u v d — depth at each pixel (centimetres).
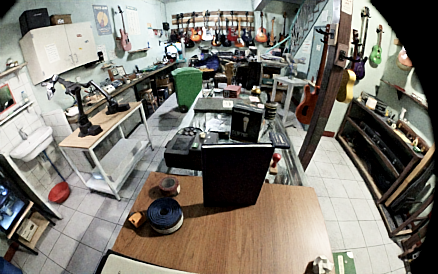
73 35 124.8
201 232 38.7
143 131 263.6
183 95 280.3
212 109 87.2
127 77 234.5
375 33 87.1
